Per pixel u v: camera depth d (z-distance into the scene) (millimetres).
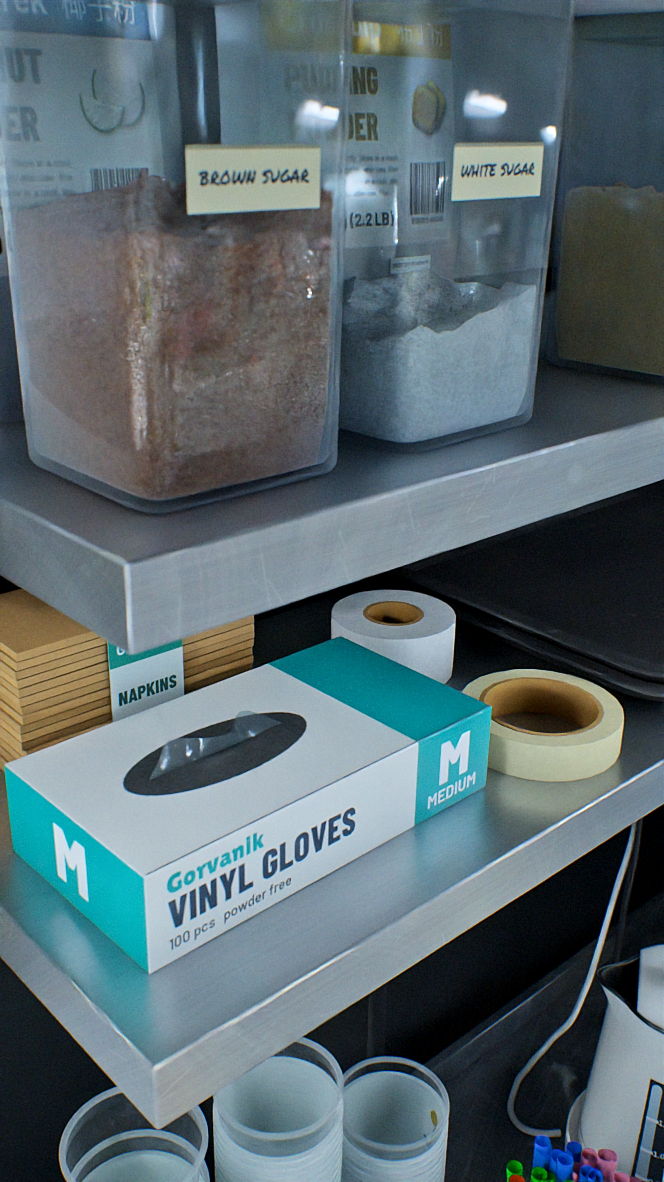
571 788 660
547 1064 1237
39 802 555
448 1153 1129
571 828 638
